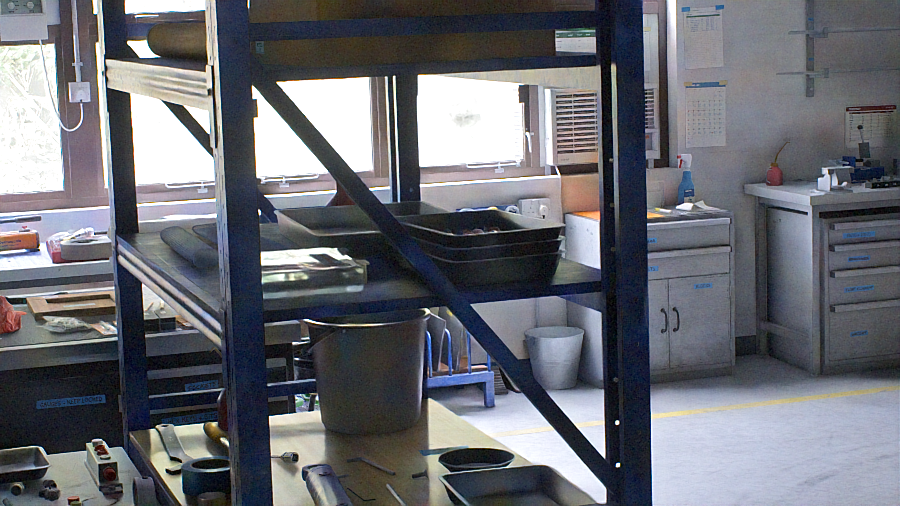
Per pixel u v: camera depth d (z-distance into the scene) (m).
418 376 3.855
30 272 7.003
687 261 8.396
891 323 8.561
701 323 8.460
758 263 8.892
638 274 2.921
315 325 3.793
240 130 2.677
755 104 8.885
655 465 6.979
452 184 8.418
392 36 2.855
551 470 3.305
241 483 2.745
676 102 8.750
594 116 8.646
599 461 2.971
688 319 8.435
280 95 2.719
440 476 3.282
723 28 8.776
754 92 8.875
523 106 8.609
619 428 2.963
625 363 2.933
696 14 8.717
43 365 5.064
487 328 2.876
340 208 3.800
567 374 8.390
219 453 3.693
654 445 7.290
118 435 5.190
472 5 2.902
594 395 8.247
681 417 7.757
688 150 8.796
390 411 3.809
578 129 8.689
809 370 8.494
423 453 3.631
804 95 8.968
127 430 3.928
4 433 5.082
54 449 5.134
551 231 3.018
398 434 3.801
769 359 8.915
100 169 7.988
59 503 3.503
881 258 8.498
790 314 8.747
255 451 2.746
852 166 8.781
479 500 3.272
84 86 7.861
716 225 8.422
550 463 7.065
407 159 4.048
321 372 3.830
